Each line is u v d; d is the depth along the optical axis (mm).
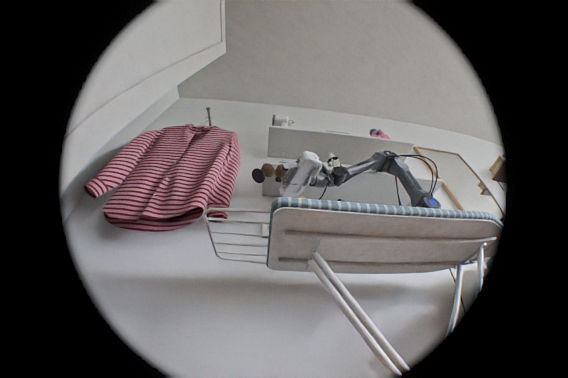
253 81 1710
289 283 693
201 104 1726
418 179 886
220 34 1037
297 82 1710
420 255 564
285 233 464
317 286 693
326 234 473
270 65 1615
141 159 921
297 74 1663
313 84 1719
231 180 881
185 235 786
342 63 1585
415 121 1918
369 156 1212
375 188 934
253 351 529
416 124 1939
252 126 1506
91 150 338
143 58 461
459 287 509
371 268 623
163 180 775
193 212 710
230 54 1553
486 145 1887
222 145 963
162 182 767
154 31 476
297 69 1634
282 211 420
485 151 1755
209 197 777
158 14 466
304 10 1324
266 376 483
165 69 567
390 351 336
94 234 723
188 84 1722
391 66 1573
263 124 1547
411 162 1374
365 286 705
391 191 946
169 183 777
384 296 681
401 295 686
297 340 562
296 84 1723
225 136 1065
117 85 390
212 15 869
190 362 482
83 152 318
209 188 729
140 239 744
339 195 973
